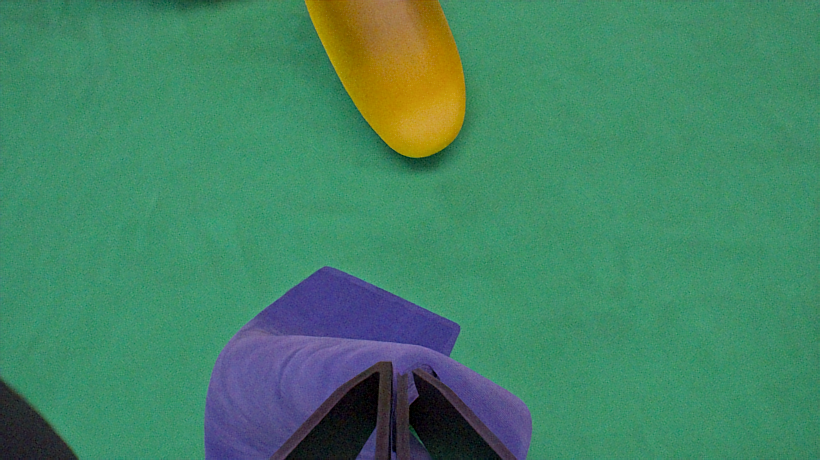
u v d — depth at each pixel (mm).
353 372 148
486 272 316
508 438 131
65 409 294
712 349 298
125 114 358
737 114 349
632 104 353
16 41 381
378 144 347
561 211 328
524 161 340
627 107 352
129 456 285
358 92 302
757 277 312
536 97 356
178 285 317
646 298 309
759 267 314
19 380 300
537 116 351
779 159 337
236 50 374
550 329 304
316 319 304
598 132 346
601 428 285
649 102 353
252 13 385
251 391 215
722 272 313
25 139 353
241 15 385
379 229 326
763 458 279
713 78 359
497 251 320
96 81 367
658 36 371
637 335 302
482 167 339
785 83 356
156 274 319
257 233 327
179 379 298
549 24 377
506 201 331
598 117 350
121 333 308
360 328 304
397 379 120
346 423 120
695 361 296
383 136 315
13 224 332
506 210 329
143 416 292
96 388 297
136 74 369
